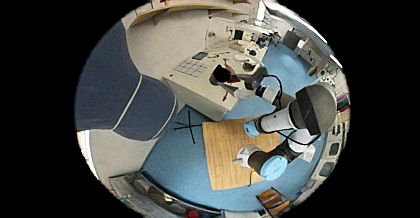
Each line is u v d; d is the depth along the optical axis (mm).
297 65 1870
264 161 163
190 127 1037
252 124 227
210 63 578
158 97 242
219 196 707
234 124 378
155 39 270
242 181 270
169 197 514
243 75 323
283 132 1056
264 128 187
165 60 478
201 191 762
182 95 789
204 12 248
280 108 196
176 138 1090
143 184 516
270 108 1215
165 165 931
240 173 290
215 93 476
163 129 321
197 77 525
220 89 485
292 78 1509
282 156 152
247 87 214
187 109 1242
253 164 198
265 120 180
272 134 350
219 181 278
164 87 283
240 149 332
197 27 402
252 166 199
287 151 157
